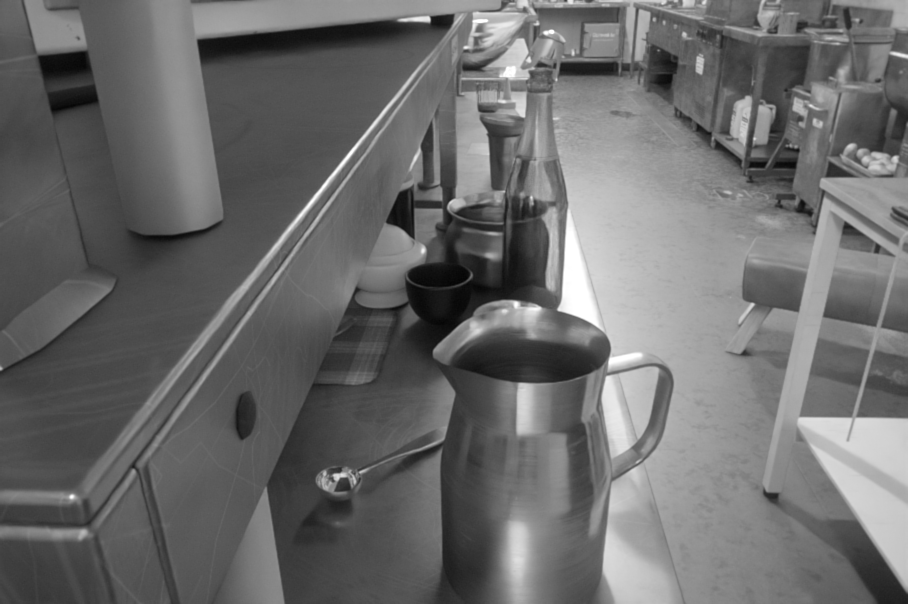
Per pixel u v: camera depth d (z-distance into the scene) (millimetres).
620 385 764
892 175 3093
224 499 113
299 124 247
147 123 133
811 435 1725
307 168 192
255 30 448
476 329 496
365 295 947
